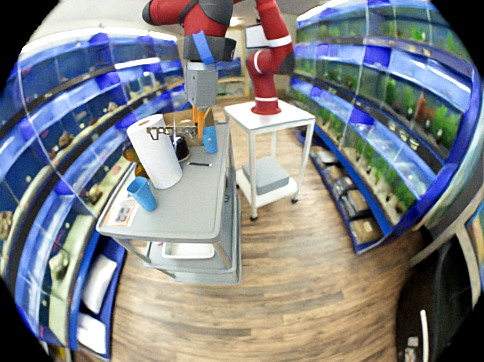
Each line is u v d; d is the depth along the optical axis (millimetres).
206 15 157
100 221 398
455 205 480
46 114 485
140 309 755
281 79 4044
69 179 894
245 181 1361
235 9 2284
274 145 1434
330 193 1474
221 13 161
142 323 675
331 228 1194
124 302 767
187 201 466
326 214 1301
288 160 1907
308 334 638
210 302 854
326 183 1519
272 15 346
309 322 699
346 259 976
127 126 1599
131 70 1683
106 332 492
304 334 643
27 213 258
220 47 210
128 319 669
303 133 2208
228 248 693
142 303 794
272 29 405
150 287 900
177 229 395
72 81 541
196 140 689
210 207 445
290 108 961
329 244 1093
